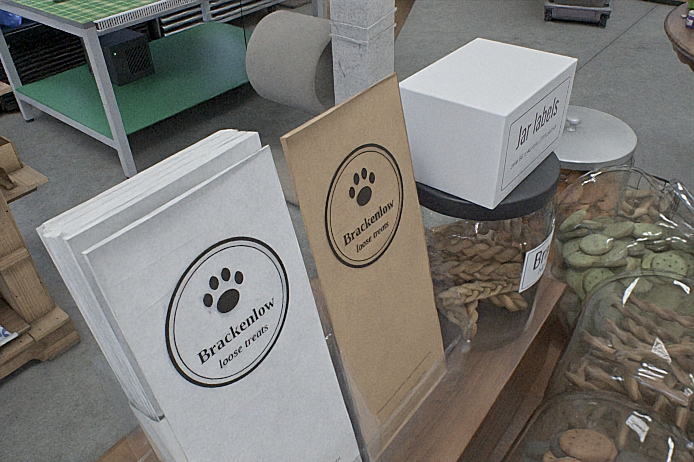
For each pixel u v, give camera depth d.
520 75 0.484
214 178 0.318
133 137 3.508
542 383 0.733
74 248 0.273
